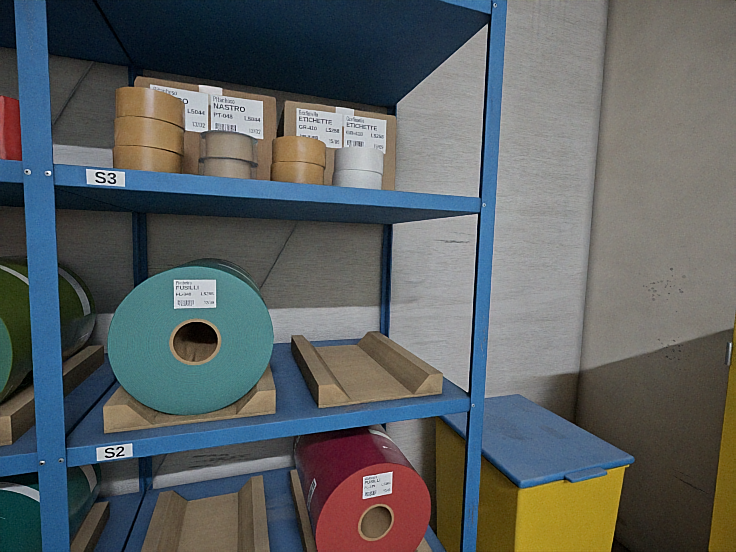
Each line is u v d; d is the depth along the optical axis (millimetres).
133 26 822
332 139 932
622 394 1497
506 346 1541
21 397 645
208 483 1169
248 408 696
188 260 1124
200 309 672
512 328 1543
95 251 1045
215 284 676
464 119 1382
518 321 1550
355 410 737
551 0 1458
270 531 981
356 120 946
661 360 1358
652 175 1387
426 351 1420
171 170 650
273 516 1035
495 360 1530
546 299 1587
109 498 1089
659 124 1363
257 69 1010
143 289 640
